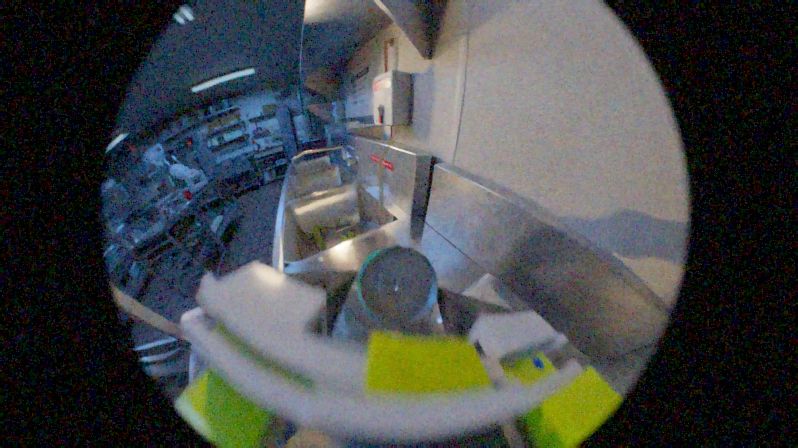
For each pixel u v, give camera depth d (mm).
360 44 443
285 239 436
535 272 211
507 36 122
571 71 77
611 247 97
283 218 514
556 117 139
